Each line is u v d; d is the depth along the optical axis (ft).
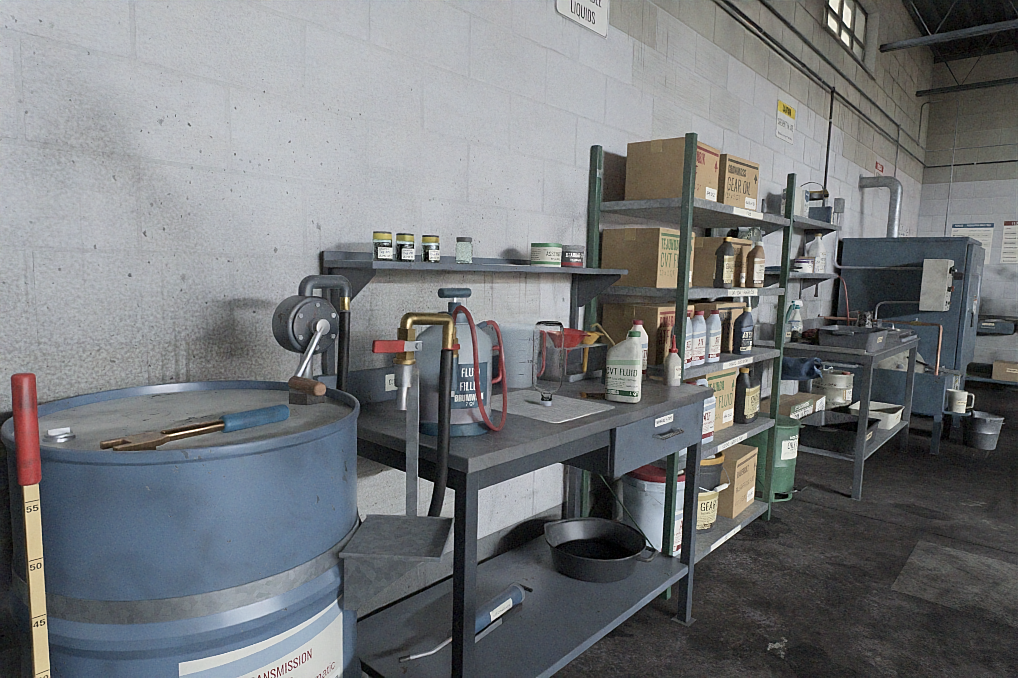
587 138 8.583
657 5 9.624
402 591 6.844
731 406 10.282
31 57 4.032
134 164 4.533
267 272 5.351
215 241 5.001
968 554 9.991
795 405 13.489
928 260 15.747
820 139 16.064
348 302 4.570
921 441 16.944
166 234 4.728
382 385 6.248
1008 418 20.115
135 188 4.553
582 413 5.935
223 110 4.952
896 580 9.062
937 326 15.557
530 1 7.476
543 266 7.163
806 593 8.624
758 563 9.486
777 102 13.648
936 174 26.378
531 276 7.976
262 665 3.328
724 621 7.871
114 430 3.546
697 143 8.274
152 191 4.630
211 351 5.062
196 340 4.975
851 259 17.727
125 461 2.941
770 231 13.446
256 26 5.083
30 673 3.254
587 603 6.765
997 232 25.176
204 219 4.923
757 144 13.053
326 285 4.411
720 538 9.573
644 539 7.633
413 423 4.104
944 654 7.300
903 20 21.522
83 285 4.359
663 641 7.407
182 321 4.874
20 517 3.161
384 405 6.089
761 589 8.700
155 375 4.765
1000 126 24.895
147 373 4.730
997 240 25.192
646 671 6.841
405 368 3.735
